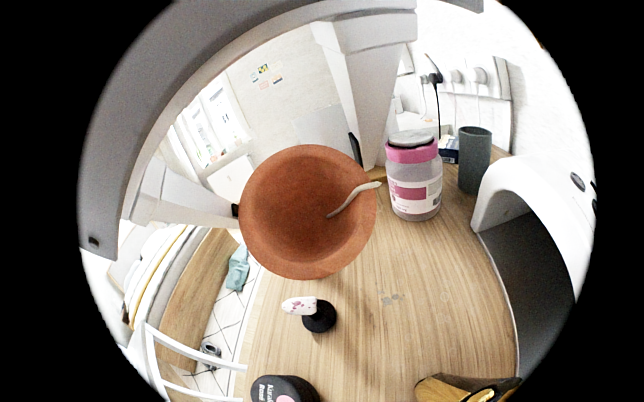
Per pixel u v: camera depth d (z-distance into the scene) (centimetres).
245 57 119.3
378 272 12.7
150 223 148.0
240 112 163.5
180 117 158.5
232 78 134.2
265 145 192.1
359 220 7.6
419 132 13.0
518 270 6.2
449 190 17.1
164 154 188.7
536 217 7.6
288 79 142.9
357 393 5.1
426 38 25.6
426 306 8.9
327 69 136.5
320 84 147.4
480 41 10.1
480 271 8.7
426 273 10.9
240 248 141.1
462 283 8.8
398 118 57.7
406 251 13.3
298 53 123.7
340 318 10.4
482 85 15.7
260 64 128.2
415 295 9.9
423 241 13.4
